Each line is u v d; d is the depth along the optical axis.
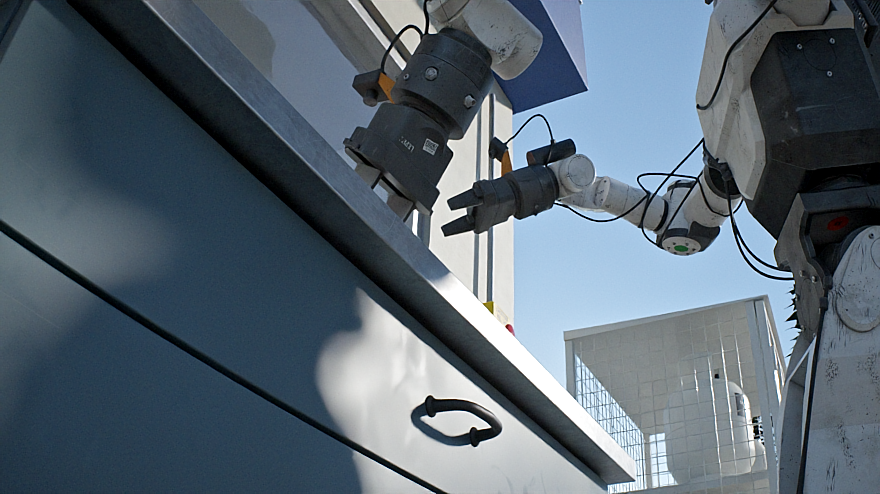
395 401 0.677
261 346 0.532
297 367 0.563
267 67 2.685
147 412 0.424
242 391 0.503
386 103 0.746
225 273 0.515
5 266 0.356
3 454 0.330
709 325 2.449
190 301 0.478
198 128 0.520
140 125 0.469
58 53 0.415
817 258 0.824
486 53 0.767
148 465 0.414
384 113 0.741
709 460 2.291
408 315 0.734
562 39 2.617
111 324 0.415
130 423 0.410
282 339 0.555
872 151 0.832
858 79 0.858
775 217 0.938
